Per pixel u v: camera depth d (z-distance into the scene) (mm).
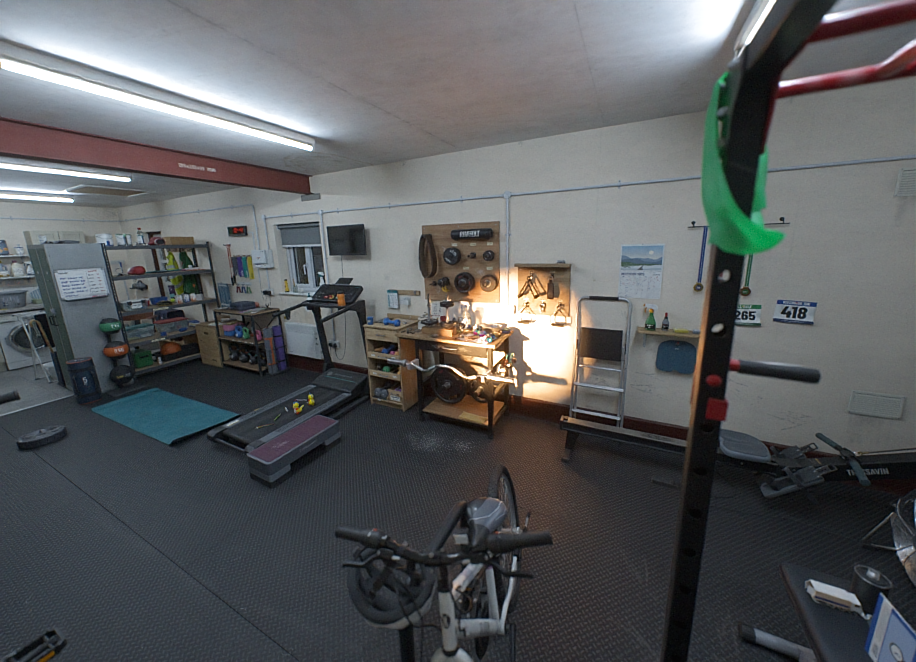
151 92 1711
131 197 5162
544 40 1408
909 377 2075
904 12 440
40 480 2579
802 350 2279
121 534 2064
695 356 2534
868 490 2227
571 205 2757
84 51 1385
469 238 3122
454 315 3465
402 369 3376
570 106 2124
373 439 2984
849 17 461
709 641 1430
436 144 2860
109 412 3622
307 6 1165
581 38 1402
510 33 1353
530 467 2554
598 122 2436
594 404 2989
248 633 1513
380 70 1610
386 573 888
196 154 2911
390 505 2226
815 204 2114
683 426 2695
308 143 2570
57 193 4623
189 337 5434
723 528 1975
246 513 2197
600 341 2797
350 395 3566
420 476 2493
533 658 1391
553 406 3135
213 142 2620
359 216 3774
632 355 2769
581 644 1433
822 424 2307
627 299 2684
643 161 2477
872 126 1946
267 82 1693
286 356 4830
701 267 2414
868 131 1957
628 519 2058
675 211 2448
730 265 662
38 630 1551
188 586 1732
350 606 1612
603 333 2783
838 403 2248
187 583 1748
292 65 1541
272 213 4419
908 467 1823
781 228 2208
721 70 1715
